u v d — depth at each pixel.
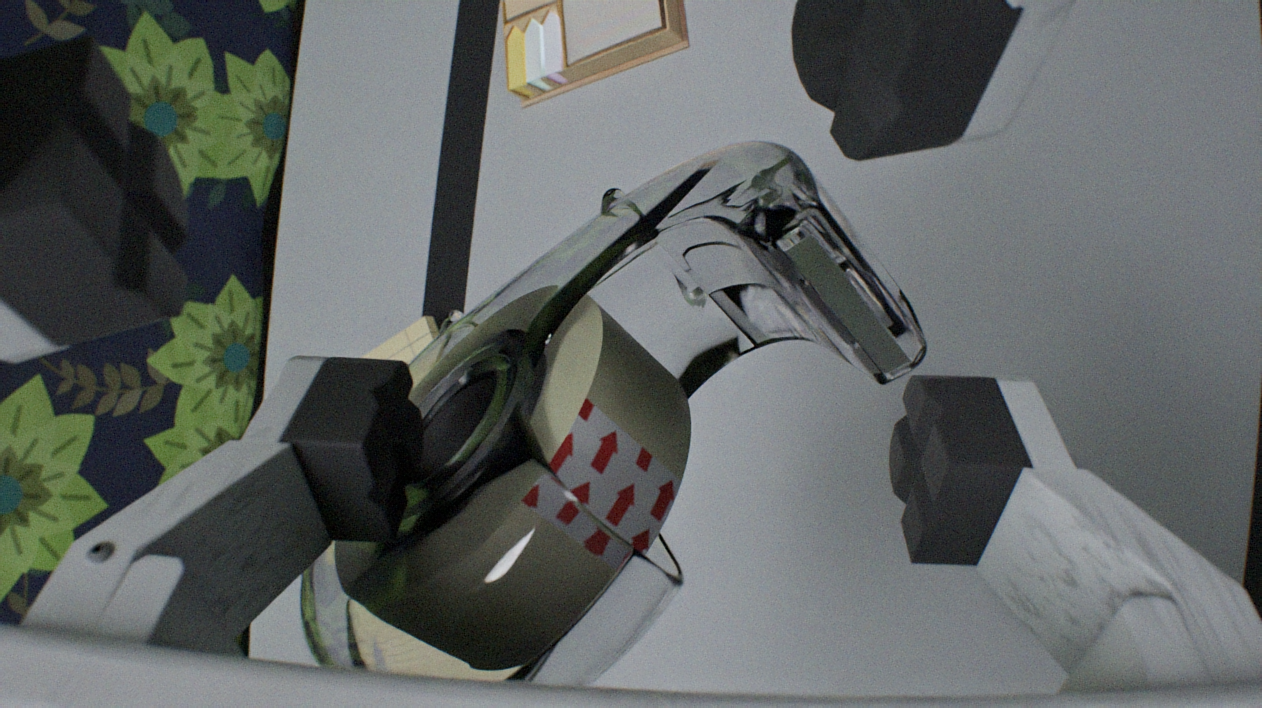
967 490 0.083
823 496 0.295
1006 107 0.065
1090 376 0.248
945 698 0.054
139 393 0.426
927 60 0.057
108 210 0.053
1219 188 0.229
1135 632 0.063
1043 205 0.258
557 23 0.359
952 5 0.055
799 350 0.303
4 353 0.056
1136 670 0.061
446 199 0.408
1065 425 0.251
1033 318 0.259
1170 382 0.234
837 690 0.286
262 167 0.484
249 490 0.082
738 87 0.323
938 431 0.085
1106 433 0.244
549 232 0.371
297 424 0.087
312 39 0.481
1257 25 0.222
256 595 0.088
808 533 0.297
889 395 0.284
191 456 0.463
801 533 0.298
